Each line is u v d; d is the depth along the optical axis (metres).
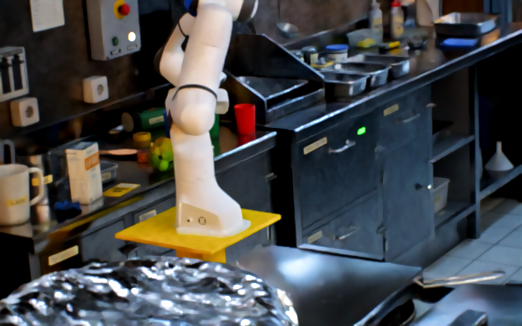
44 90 4.145
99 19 4.243
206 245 3.330
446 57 5.345
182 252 3.504
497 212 6.099
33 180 3.587
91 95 4.278
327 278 2.746
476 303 2.636
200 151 3.409
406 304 2.830
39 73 4.117
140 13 4.519
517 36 5.822
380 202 4.900
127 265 1.949
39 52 4.106
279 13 5.187
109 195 3.649
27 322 1.756
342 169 4.622
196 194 3.420
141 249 3.751
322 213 4.532
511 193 6.283
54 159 4.096
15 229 3.398
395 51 5.549
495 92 6.188
